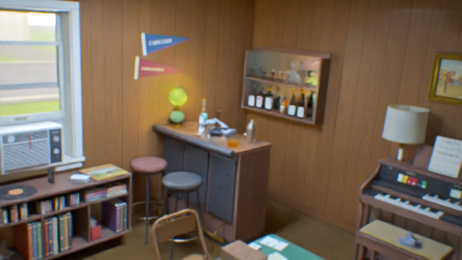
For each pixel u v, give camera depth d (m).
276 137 5.196
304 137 4.910
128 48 4.084
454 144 3.651
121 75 4.089
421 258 3.128
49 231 3.510
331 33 4.515
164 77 4.447
